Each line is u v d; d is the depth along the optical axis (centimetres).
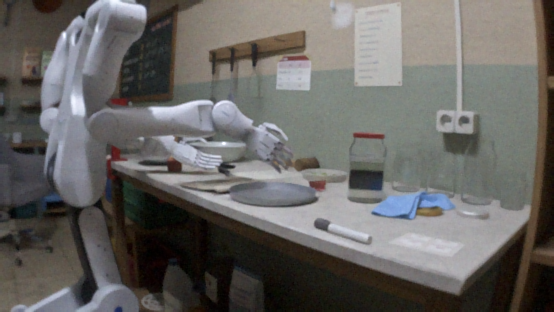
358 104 142.2
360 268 72.3
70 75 99.4
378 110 135.5
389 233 71.9
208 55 221.8
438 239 66.4
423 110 121.3
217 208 96.5
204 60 225.4
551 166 70.7
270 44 175.6
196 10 232.6
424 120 121.2
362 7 137.5
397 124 129.6
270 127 118.2
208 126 109.9
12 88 358.3
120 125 93.1
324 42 153.4
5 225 317.1
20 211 344.8
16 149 364.8
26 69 358.0
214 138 219.1
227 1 205.7
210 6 219.6
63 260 258.2
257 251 192.9
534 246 65.3
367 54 137.2
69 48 104.8
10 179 221.9
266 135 114.6
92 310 100.3
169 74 260.9
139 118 96.6
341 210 90.7
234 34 201.2
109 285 107.4
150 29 288.7
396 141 130.2
